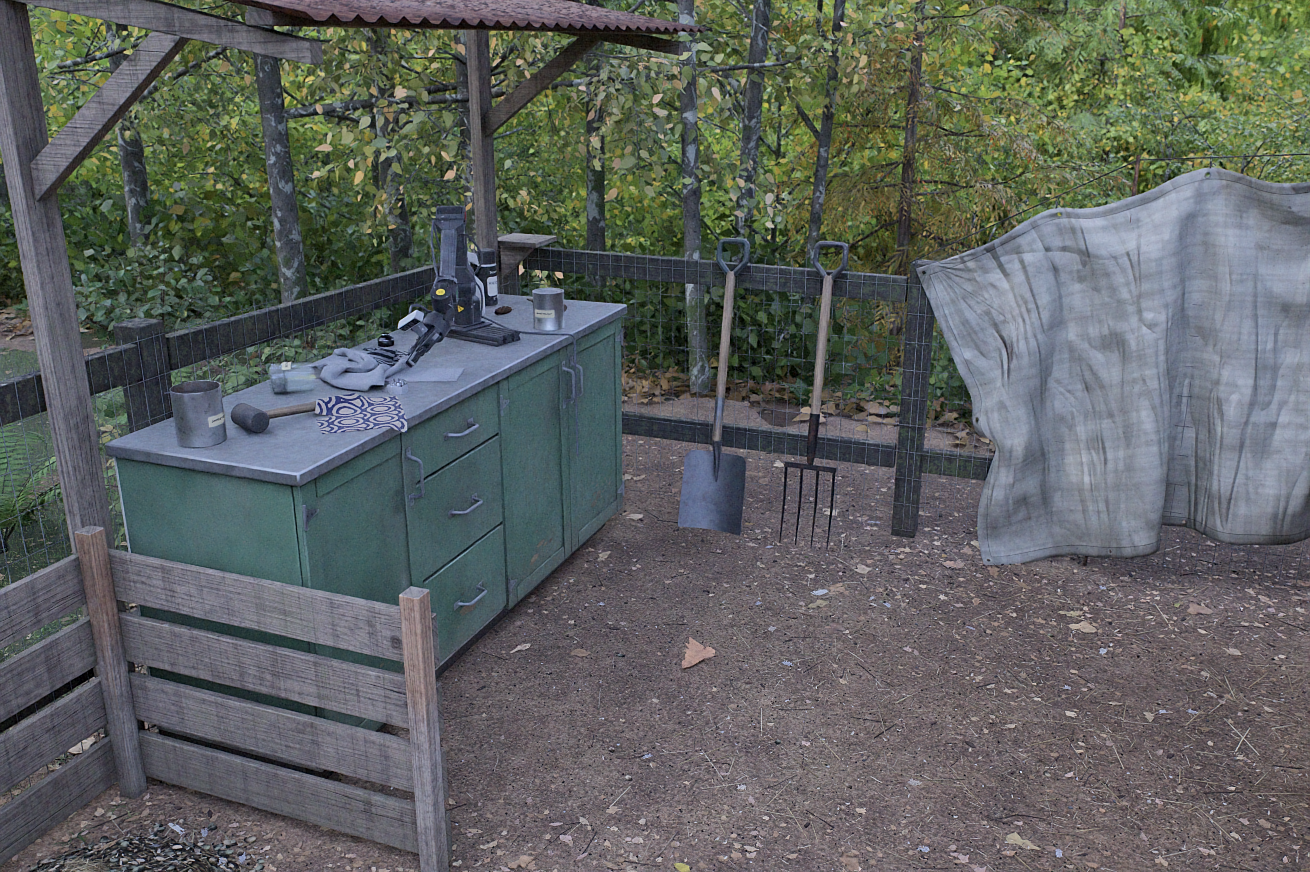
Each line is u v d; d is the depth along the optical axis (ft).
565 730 10.085
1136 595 12.533
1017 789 9.271
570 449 12.550
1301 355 11.770
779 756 9.709
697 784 9.344
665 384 20.204
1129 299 12.038
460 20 8.025
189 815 8.972
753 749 9.798
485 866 8.415
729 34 22.085
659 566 13.258
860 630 11.797
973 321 12.899
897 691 10.682
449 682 10.840
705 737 9.978
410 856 8.521
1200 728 10.071
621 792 9.246
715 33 21.268
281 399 9.849
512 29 9.293
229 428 9.104
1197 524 12.610
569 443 12.510
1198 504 12.549
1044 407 12.872
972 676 10.932
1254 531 12.125
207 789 9.024
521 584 11.810
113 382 9.120
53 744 8.540
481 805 9.091
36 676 8.325
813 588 12.712
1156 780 9.381
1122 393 12.264
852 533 14.142
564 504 12.573
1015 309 12.643
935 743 9.885
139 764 9.175
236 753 9.372
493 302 13.287
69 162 7.795
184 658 8.668
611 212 33.372
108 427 13.529
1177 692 10.654
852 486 15.649
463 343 11.691
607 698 10.578
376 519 9.246
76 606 8.589
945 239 24.205
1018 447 12.785
